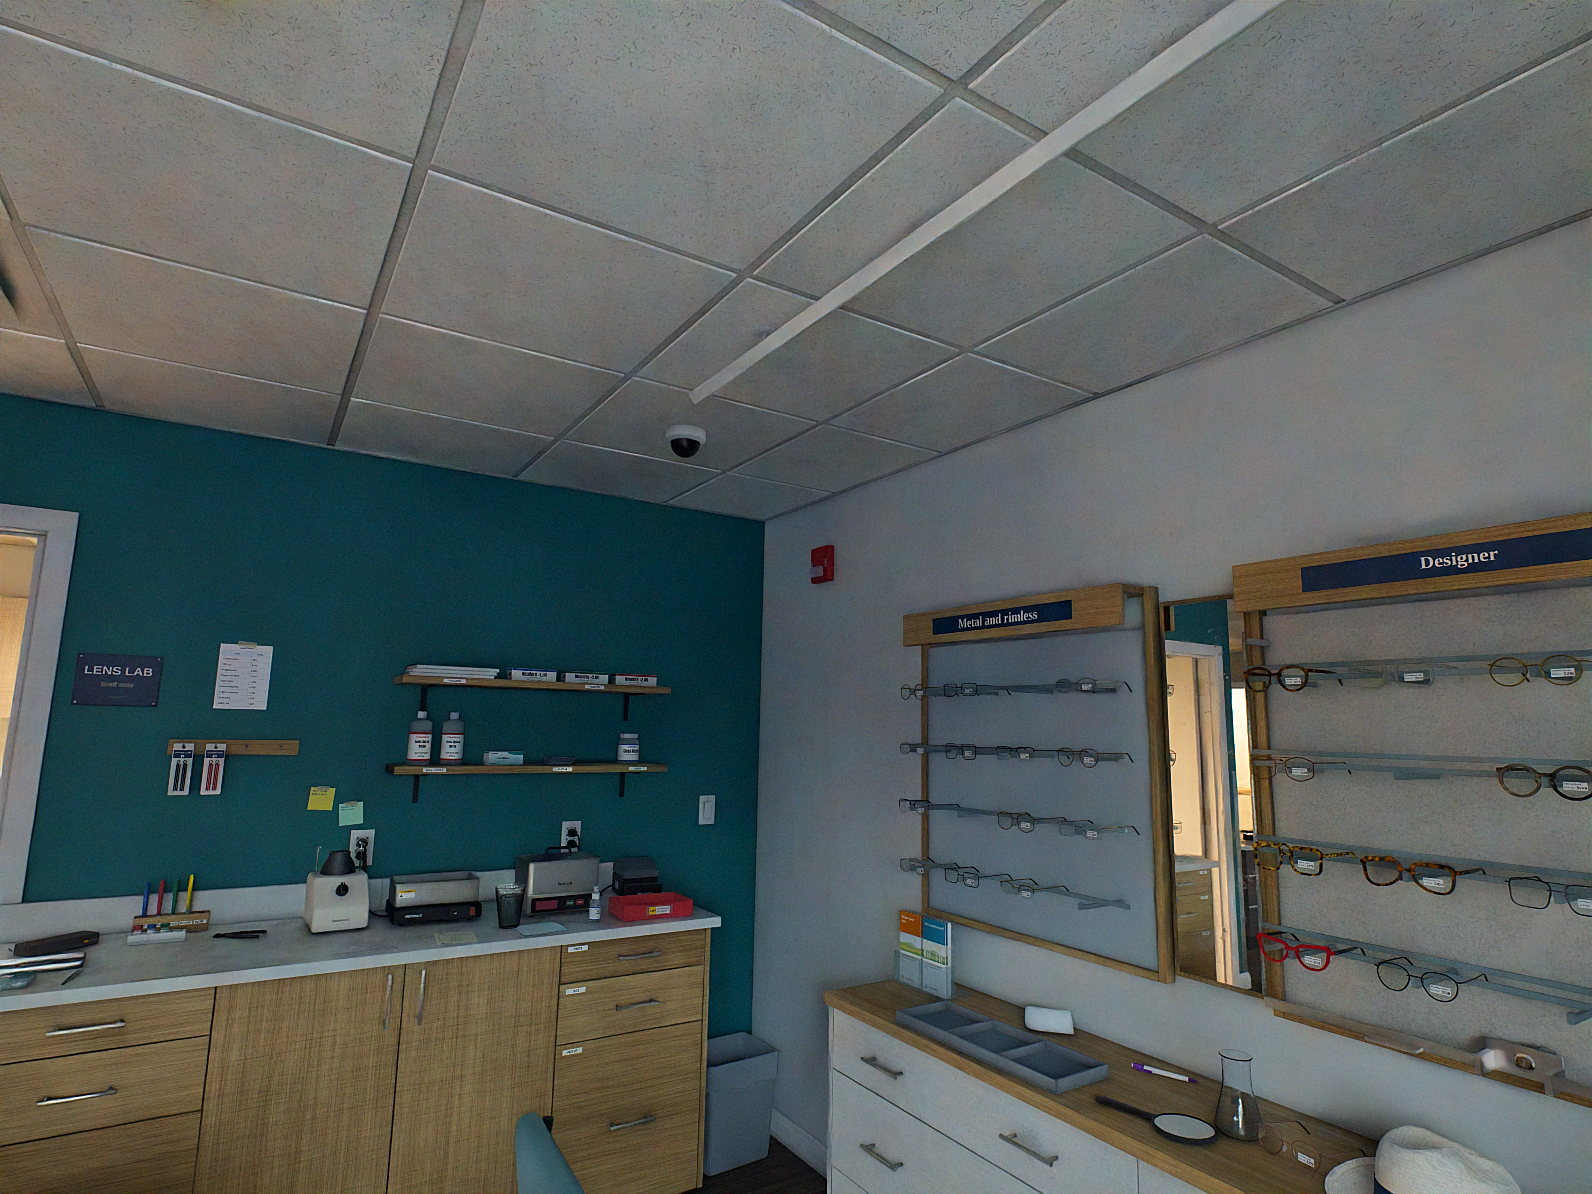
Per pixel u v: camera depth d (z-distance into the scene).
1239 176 1.386
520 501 3.211
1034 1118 1.797
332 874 2.573
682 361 2.139
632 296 1.818
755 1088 3.069
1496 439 1.547
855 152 1.348
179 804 2.555
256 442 2.771
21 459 2.452
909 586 2.902
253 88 1.238
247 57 1.180
